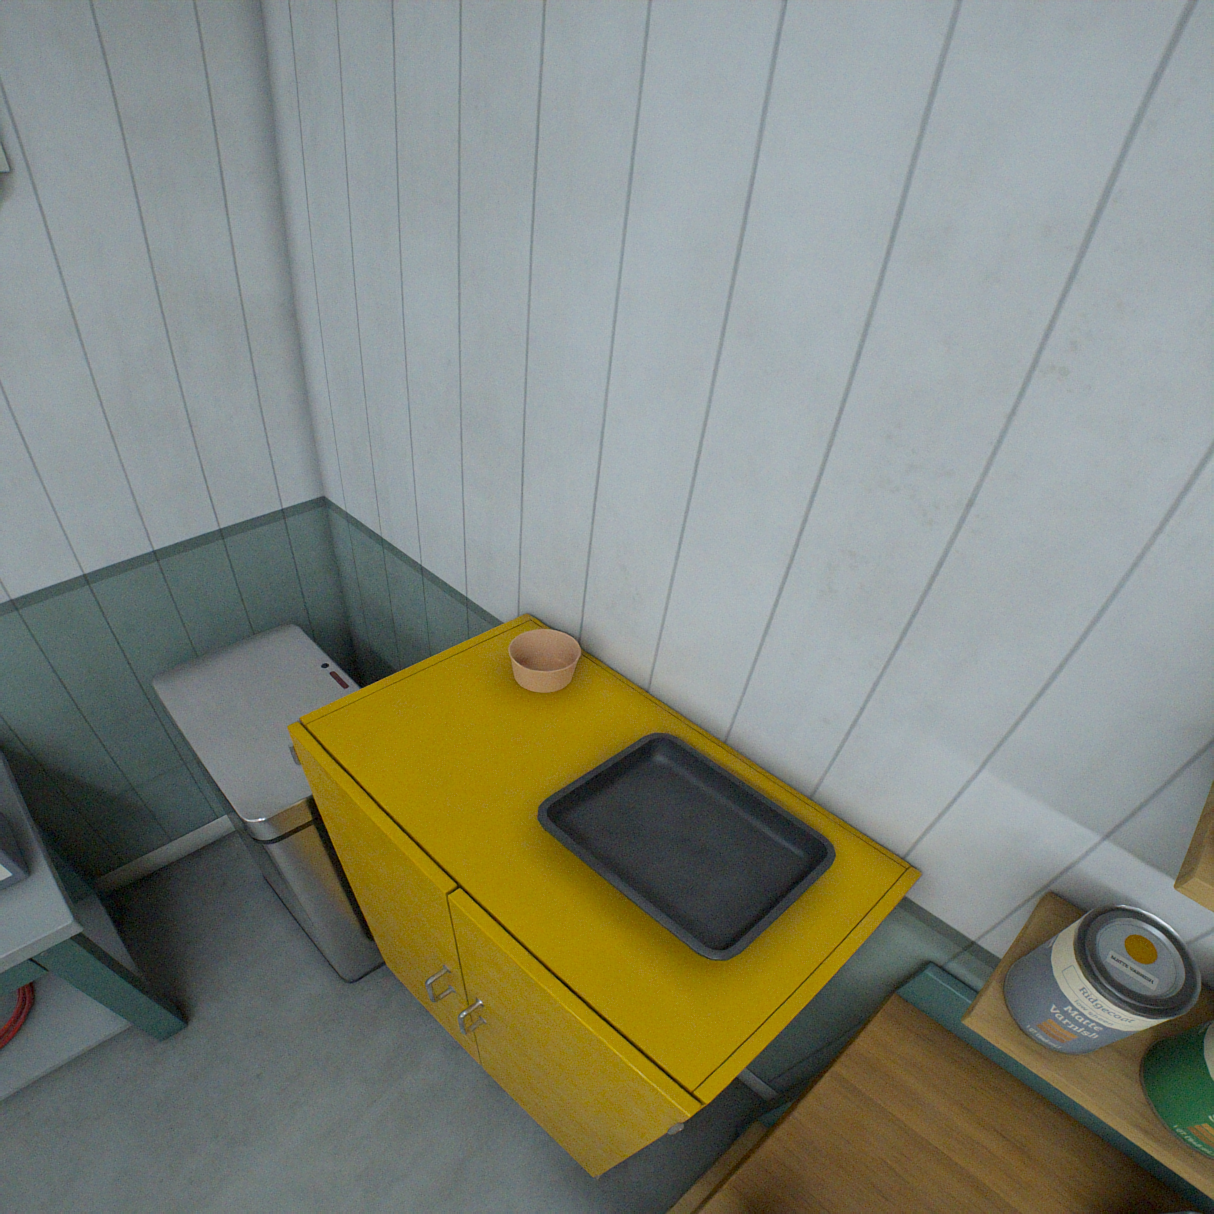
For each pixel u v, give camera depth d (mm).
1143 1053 524
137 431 1164
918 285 508
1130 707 536
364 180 915
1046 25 364
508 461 990
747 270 603
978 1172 702
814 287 568
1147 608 495
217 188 1013
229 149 987
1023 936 621
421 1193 1233
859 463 621
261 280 1156
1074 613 540
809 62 470
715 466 739
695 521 797
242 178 1028
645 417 775
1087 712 567
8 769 1245
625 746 922
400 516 1304
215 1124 1296
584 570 985
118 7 785
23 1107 1267
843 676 749
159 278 1039
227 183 1018
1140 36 338
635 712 974
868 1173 702
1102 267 414
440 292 918
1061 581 537
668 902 738
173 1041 1427
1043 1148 722
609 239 688
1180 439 429
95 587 1268
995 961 768
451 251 863
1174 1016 447
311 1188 1219
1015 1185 690
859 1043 834
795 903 748
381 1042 1488
